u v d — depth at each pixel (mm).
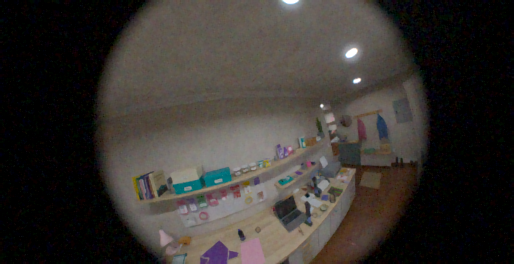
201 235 668
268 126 1398
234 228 804
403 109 1074
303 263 476
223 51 564
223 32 419
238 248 539
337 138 3773
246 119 1274
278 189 1255
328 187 1135
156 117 778
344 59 830
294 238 567
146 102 693
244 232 738
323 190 1108
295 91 1717
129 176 497
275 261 388
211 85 930
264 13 354
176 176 634
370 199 961
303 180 1489
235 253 484
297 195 1226
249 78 1011
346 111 2591
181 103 926
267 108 1456
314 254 555
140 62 324
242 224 863
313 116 1954
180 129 894
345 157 2507
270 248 515
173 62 473
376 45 523
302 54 748
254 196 1070
